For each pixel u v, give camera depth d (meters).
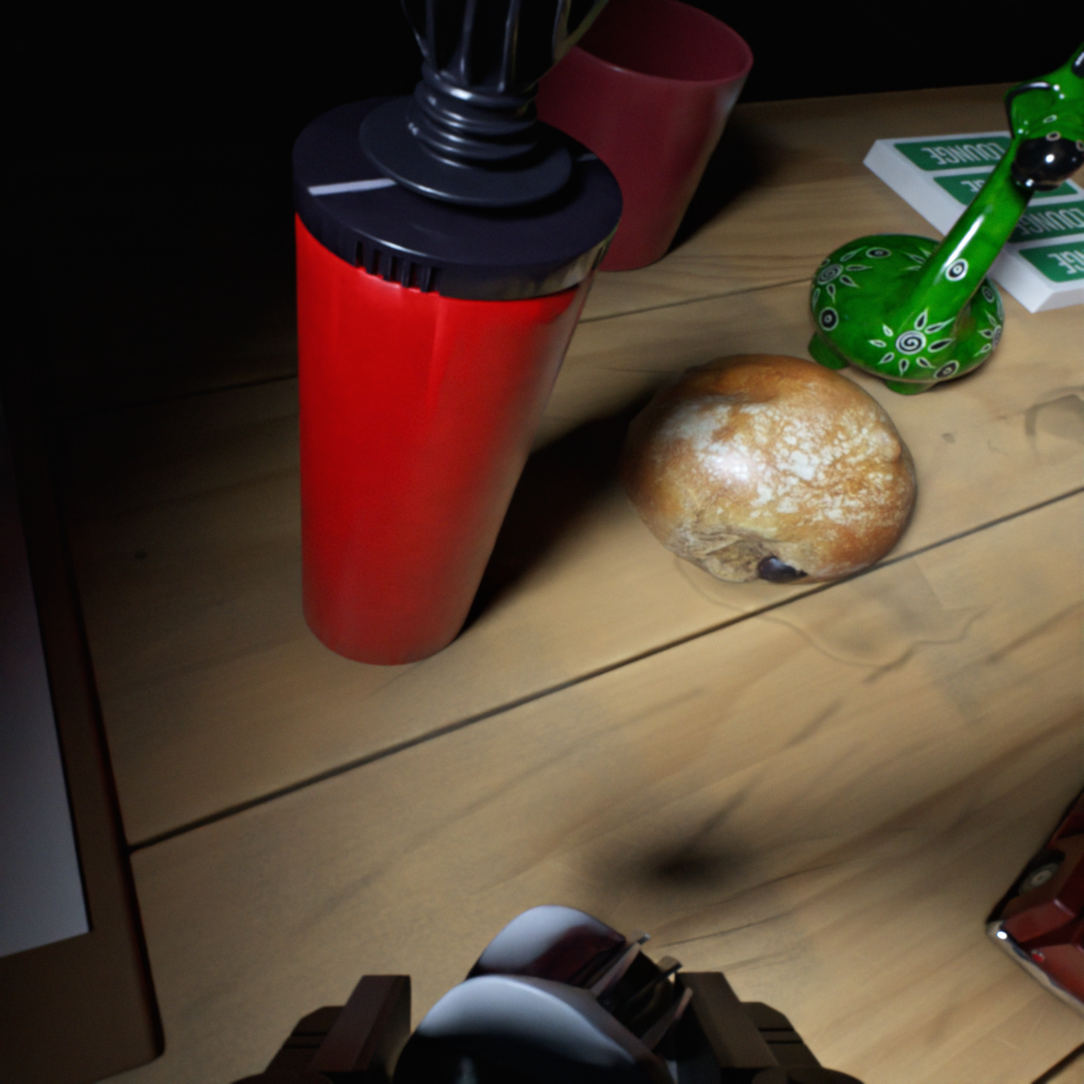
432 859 0.237
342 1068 0.102
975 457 0.378
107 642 0.254
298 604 0.274
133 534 0.277
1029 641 0.323
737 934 0.241
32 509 0.270
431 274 0.129
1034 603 0.335
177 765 0.238
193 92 1.697
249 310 0.344
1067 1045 0.241
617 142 0.343
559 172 0.134
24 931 0.204
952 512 0.355
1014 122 0.308
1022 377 0.419
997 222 0.319
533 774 0.256
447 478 0.177
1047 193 0.500
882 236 0.383
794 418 0.278
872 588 0.323
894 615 0.318
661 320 0.390
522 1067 0.113
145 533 0.278
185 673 0.254
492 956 0.151
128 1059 0.196
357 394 0.157
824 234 0.458
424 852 0.238
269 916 0.221
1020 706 0.305
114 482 0.286
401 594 0.222
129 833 0.226
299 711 0.254
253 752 0.244
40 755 0.227
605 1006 0.139
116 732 0.240
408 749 0.254
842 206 0.478
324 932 0.222
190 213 0.370
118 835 0.225
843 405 0.285
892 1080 0.227
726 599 0.307
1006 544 0.351
